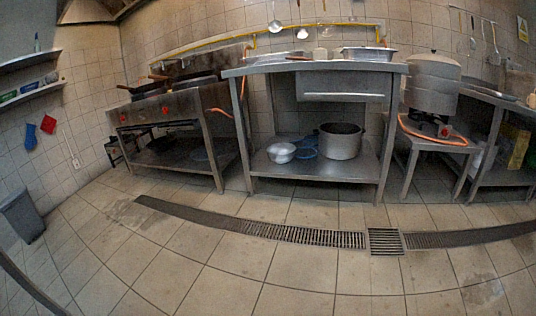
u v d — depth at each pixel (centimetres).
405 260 62.5
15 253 46.8
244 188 131.7
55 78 94.0
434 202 88.6
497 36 57.7
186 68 159.3
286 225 96.0
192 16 141.0
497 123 50.0
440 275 49.0
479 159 75.8
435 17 82.2
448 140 74.3
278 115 166.1
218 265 75.7
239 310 55.8
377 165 102.4
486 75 80.7
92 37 132.9
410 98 89.3
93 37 134.2
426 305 40.9
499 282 28.5
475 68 84.1
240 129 101.5
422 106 82.1
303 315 52.1
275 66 78.1
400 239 73.6
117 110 122.5
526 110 34.6
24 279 15.7
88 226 95.2
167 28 152.7
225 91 119.8
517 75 44.1
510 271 27.8
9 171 61.0
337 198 110.5
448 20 77.9
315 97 78.9
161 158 151.4
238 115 97.9
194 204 118.9
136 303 53.4
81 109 143.5
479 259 44.5
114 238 87.9
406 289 50.4
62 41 96.9
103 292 53.6
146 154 166.3
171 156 152.8
